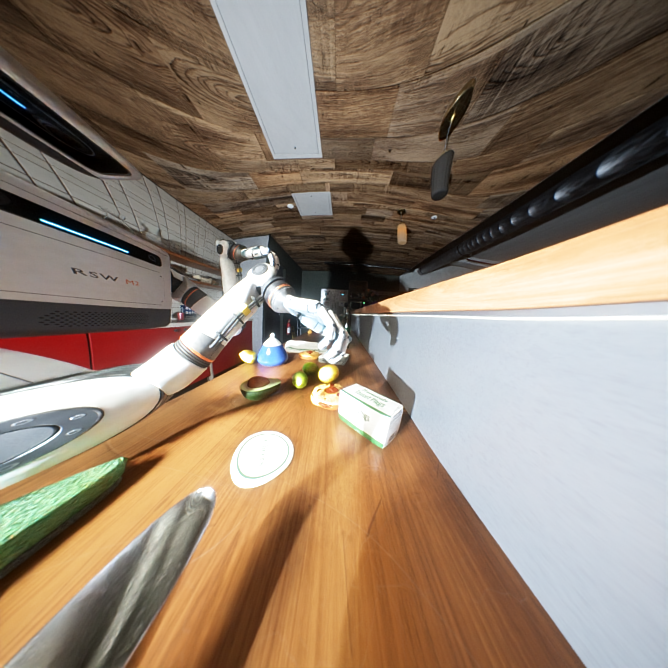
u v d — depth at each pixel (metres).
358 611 0.098
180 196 1.479
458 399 0.168
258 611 0.098
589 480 0.089
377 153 0.997
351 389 0.295
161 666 0.096
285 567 0.105
